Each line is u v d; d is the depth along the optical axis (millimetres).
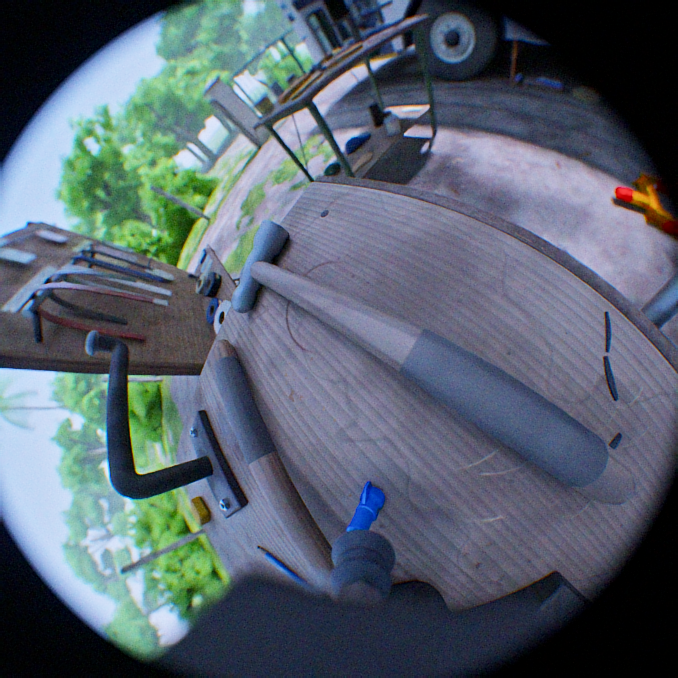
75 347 202
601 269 334
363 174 835
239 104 1695
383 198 108
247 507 146
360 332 82
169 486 120
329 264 126
